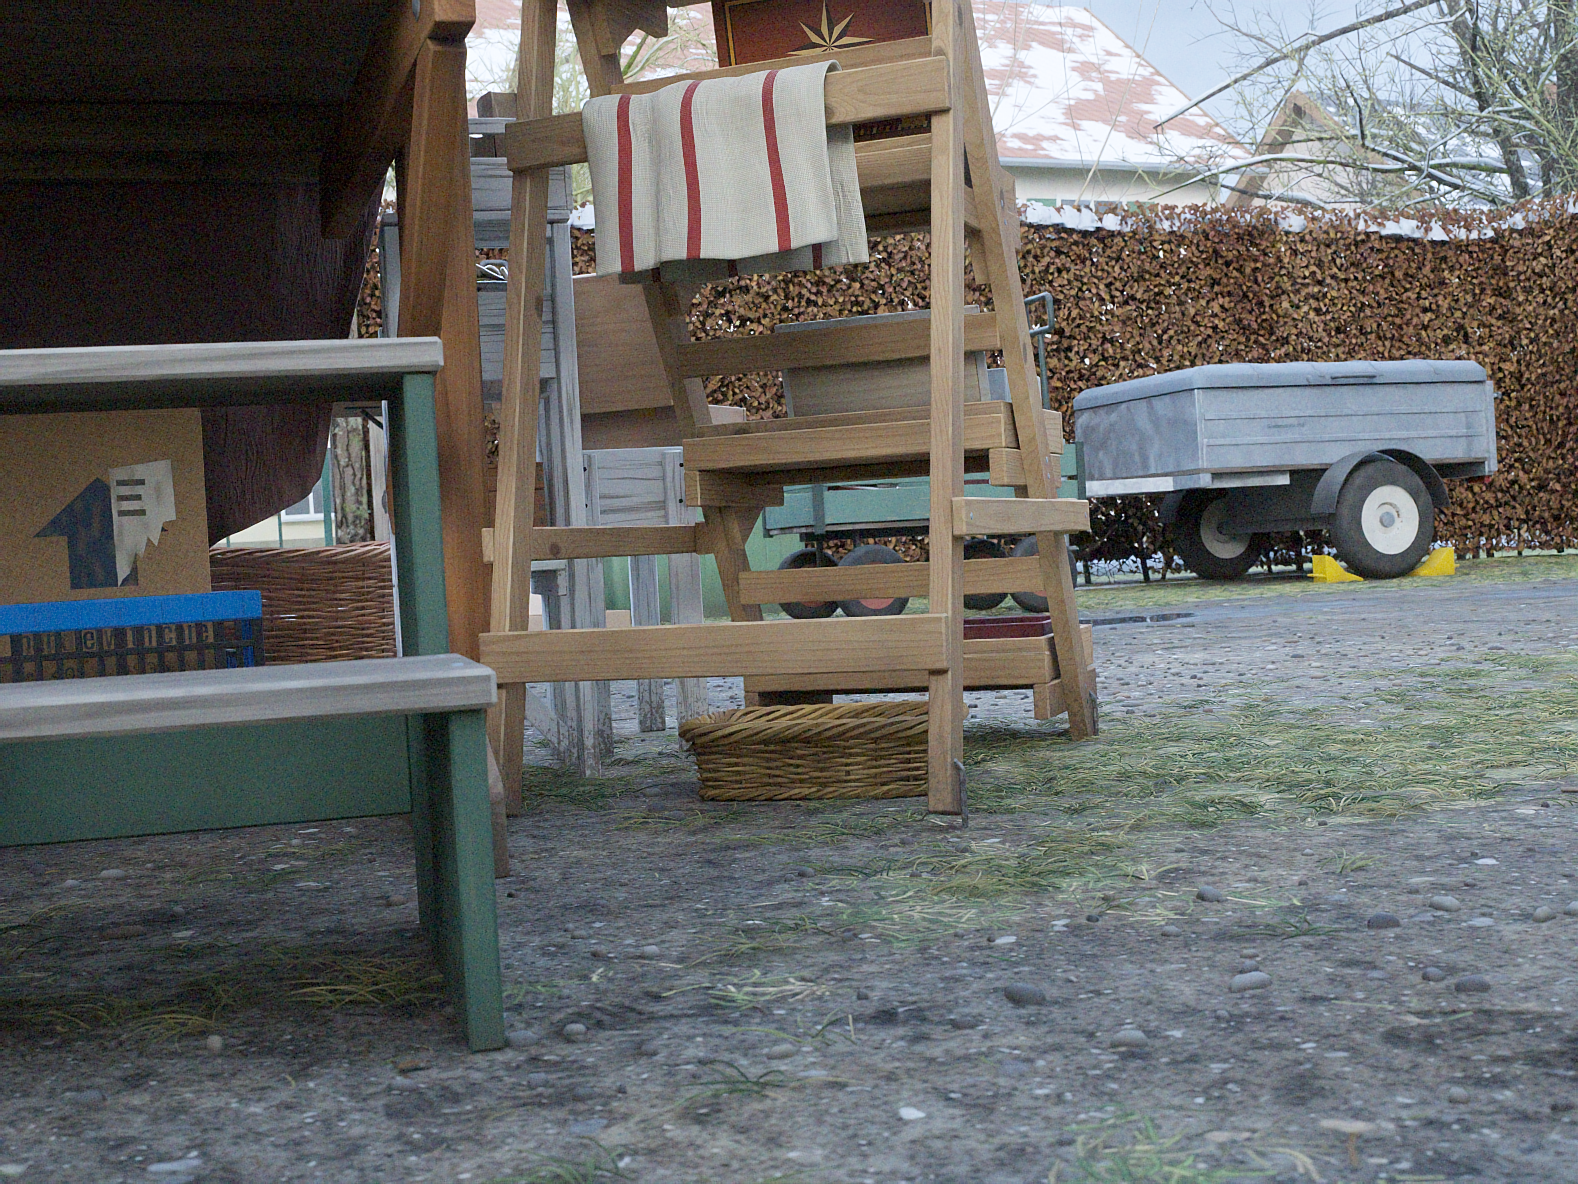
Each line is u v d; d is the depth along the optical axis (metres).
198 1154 0.799
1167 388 7.389
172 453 2.173
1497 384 9.416
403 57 1.553
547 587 2.227
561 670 1.728
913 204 1.988
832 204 1.710
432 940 1.175
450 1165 0.768
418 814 1.231
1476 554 9.613
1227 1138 0.746
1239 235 8.793
